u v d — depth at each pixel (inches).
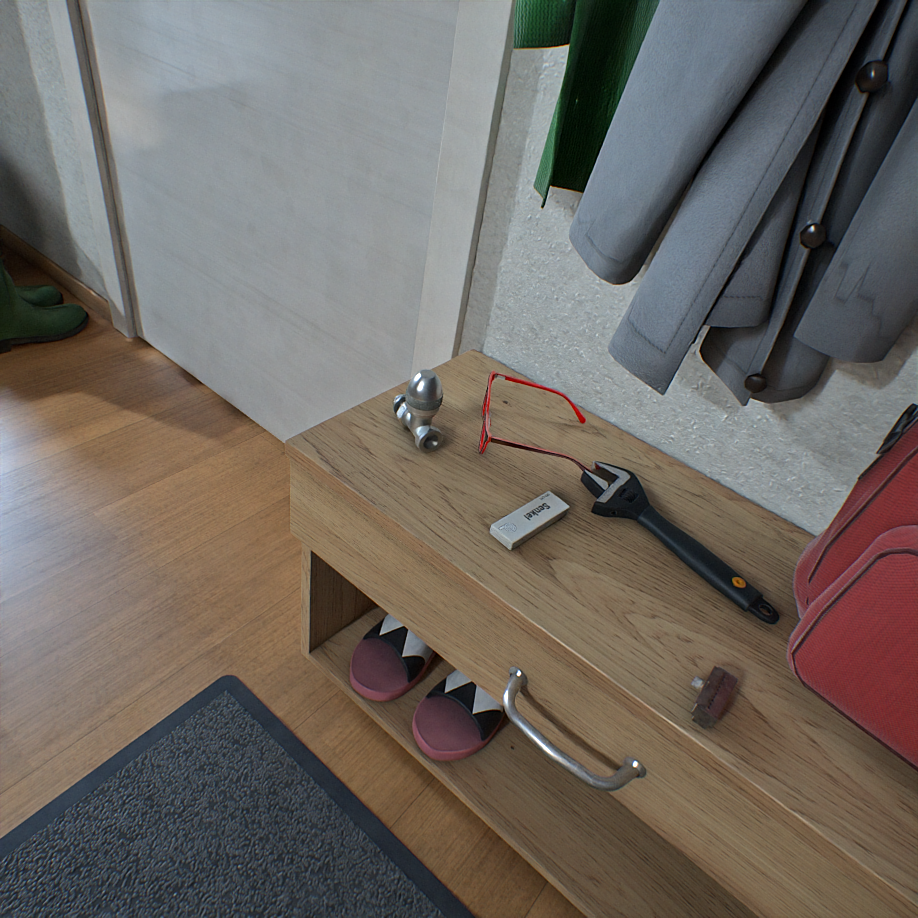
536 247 32.25
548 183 26.73
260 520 48.60
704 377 29.61
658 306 21.37
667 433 31.99
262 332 50.48
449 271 35.48
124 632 39.74
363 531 27.40
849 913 19.35
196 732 35.60
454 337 37.27
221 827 32.25
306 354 48.07
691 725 20.50
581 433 32.00
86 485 48.45
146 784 33.20
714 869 22.32
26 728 34.58
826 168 18.51
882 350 20.55
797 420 27.80
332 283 43.00
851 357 19.66
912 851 18.60
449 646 26.92
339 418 29.76
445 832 33.96
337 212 39.99
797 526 29.77
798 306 21.71
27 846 30.43
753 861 20.97
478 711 34.68
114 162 53.75
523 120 29.91
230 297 51.27
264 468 53.02
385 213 37.59
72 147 56.88
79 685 36.78
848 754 20.63
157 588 42.55
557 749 22.50
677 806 22.17
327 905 30.48
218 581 43.76
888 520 19.61
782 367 23.47
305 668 39.88
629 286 30.06
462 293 35.60
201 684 37.99
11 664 37.10
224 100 42.19
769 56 17.27
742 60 17.27
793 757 20.22
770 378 24.01
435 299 36.96
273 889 30.62
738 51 17.25
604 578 24.77
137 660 38.48
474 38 29.05
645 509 27.32
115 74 48.52
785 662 23.06
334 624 38.86
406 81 33.03
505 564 24.50
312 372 48.53
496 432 30.90
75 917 28.73
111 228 57.64
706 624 23.82
